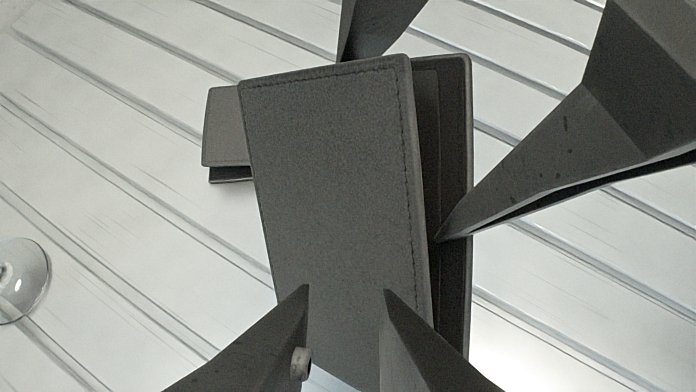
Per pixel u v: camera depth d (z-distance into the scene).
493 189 0.099
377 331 0.137
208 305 0.319
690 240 0.327
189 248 0.338
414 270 0.120
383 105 0.114
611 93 0.068
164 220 0.348
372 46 0.147
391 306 0.099
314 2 0.442
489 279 0.321
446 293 0.135
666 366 0.290
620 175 0.100
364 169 0.124
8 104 0.420
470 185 0.126
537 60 0.403
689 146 0.059
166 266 0.332
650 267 0.320
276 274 0.174
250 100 0.157
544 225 0.337
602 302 0.311
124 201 0.356
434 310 0.138
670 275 0.317
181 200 0.355
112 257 0.336
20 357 0.305
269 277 0.339
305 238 0.153
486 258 0.328
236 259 0.346
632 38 0.056
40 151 0.380
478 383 0.072
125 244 0.341
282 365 0.080
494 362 0.297
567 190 0.107
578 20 0.424
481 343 0.303
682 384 0.285
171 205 0.353
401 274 0.124
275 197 0.160
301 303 0.098
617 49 0.061
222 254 0.348
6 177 0.370
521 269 0.323
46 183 0.366
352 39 0.141
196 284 0.326
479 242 0.333
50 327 0.315
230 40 0.424
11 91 0.411
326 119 0.131
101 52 0.426
